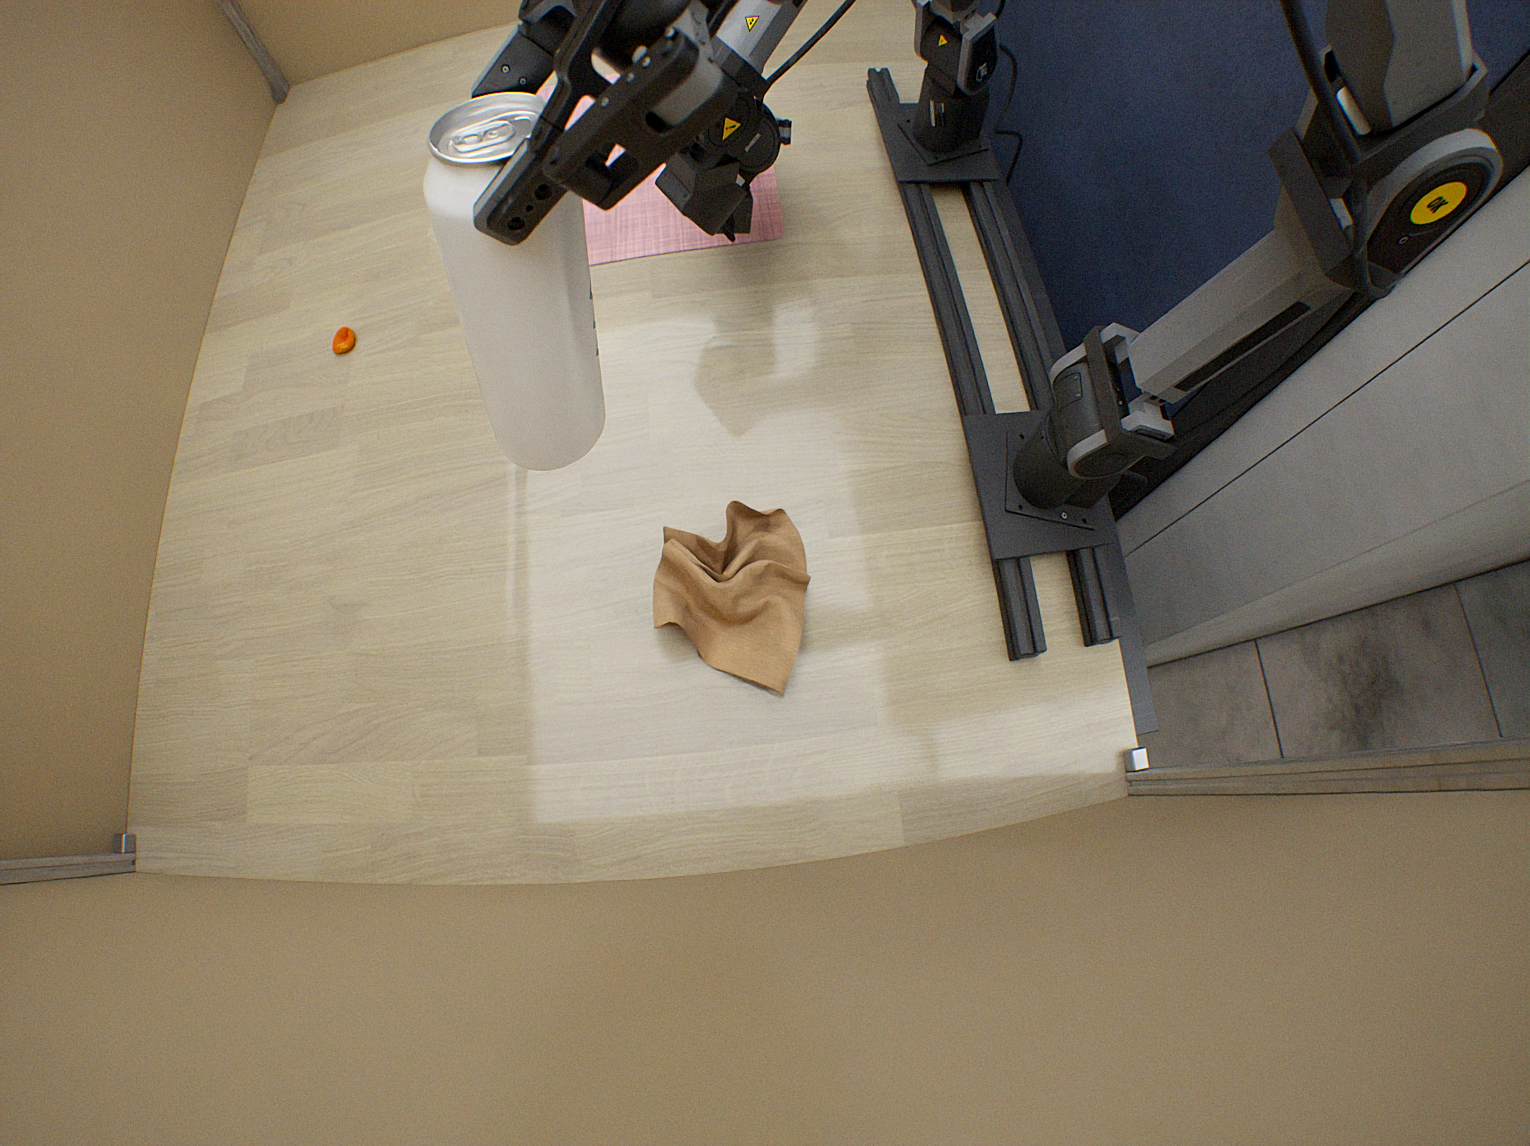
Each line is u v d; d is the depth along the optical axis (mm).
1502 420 303
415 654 618
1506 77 256
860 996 197
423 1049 170
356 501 671
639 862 556
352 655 620
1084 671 584
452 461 678
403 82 890
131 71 605
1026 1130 102
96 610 570
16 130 464
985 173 721
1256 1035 108
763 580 598
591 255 746
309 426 704
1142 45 594
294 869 558
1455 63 164
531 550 644
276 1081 139
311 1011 196
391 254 774
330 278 771
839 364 689
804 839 556
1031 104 867
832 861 531
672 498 653
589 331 299
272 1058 153
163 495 684
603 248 749
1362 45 176
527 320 262
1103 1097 105
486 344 272
